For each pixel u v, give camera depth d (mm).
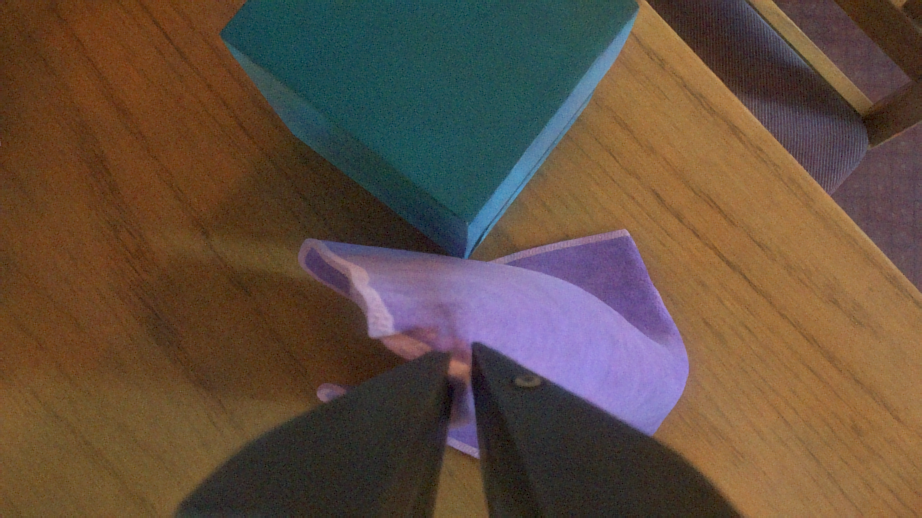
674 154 391
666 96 395
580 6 270
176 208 389
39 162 392
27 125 395
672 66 397
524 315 180
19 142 394
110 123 395
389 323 138
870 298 382
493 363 127
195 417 377
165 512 371
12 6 402
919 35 617
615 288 377
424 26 269
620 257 377
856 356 379
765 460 373
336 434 92
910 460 373
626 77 396
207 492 75
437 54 268
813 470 373
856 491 371
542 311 196
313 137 345
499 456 106
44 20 401
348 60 268
